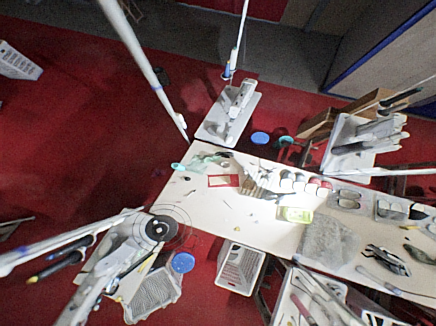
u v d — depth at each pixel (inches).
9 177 73.43
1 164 75.50
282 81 92.60
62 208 68.94
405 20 51.22
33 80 92.45
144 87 90.91
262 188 42.41
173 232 33.23
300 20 102.81
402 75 66.87
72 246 24.11
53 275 60.82
